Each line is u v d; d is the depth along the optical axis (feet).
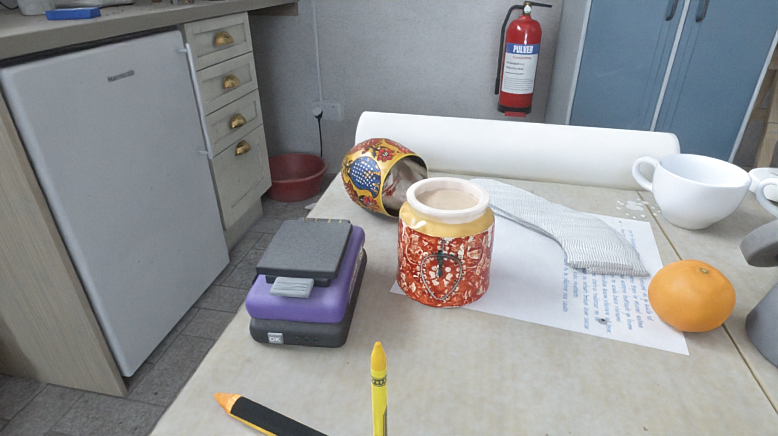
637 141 1.865
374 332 1.163
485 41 6.526
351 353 1.099
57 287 3.266
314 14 6.654
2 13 3.828
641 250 1.502
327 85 7.253
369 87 7.152
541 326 1.185
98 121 3.264
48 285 3.274
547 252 1.489
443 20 6.484
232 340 1.133
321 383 1.019
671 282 1.126
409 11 6.503
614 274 1.381
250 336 1.146
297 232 1.202
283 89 7.413
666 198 1.580
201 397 0.981
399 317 1.213
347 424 0.927
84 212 3.216
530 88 6.276
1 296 3.445
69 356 3.673
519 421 0.935
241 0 5.022
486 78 6.778
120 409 3.721
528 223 1.600
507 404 0.972
